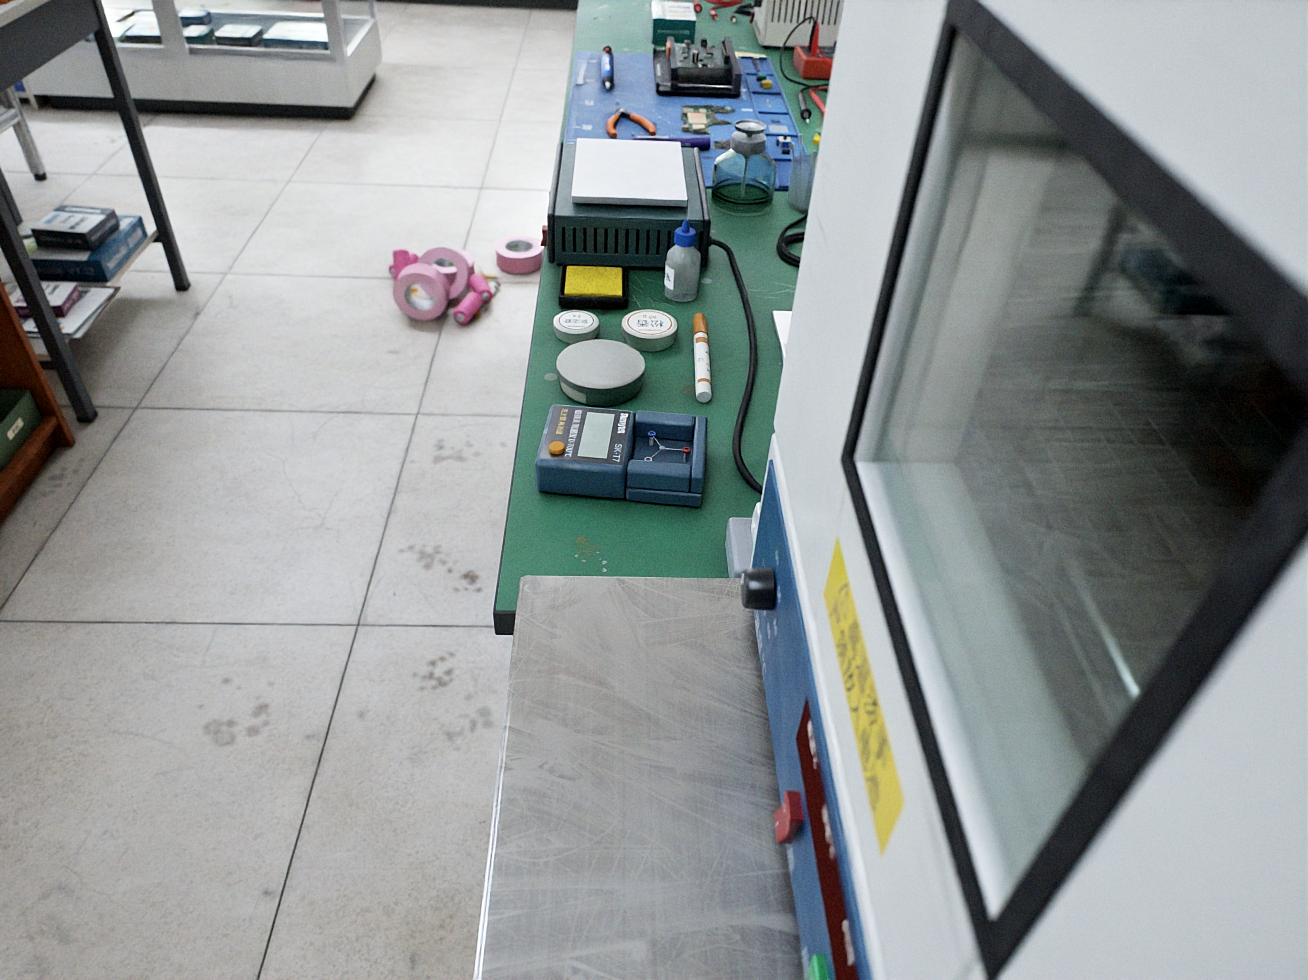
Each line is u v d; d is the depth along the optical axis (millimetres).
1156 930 131
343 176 2961
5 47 1659
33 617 1555
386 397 2073
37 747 1372
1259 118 113
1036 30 174
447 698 1472
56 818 1290
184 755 1373
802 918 353
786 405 412
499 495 1843
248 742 1395
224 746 1388
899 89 257
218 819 1300
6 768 1344
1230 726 117
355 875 1249
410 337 2264
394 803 1331
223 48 3154
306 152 3093
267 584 1636
